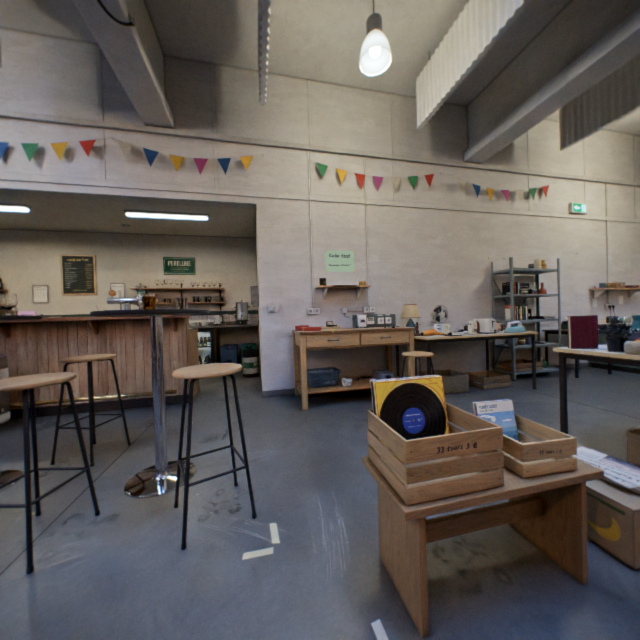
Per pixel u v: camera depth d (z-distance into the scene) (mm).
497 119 3698
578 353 1785
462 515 1043
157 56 3042
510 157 4394
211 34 3033
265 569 1094
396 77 3654
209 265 5723
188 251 5631
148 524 1359
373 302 3868
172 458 2013
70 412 3100
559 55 2937
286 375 3594
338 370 3337
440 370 3792
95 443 2298
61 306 5137
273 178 3549
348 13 2866
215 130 3382
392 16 2908
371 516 1366
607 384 3624
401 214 3962
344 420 2649
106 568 1121
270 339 3546
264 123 3521
